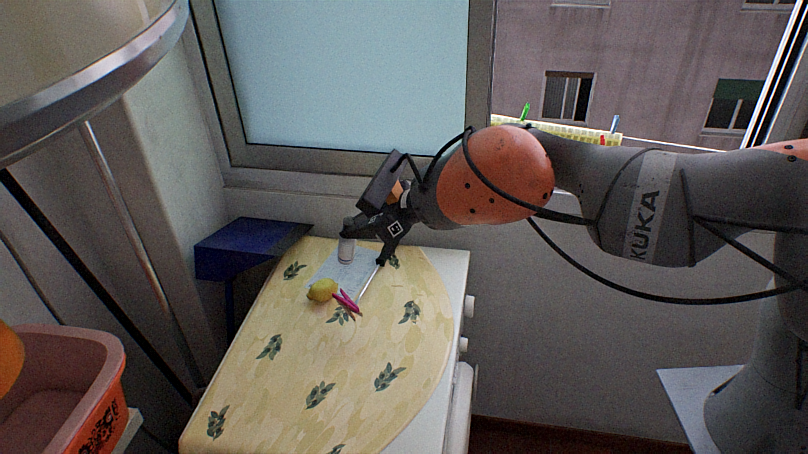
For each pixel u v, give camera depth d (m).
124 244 1.329
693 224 0.596
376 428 1.009
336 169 1.401
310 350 1.153
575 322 1.558
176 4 0.297
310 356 1.141
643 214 0.617
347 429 1.008
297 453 0.970
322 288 1.231
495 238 1.425
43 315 1.217
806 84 1.076
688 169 0.614
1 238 0.990
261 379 1.099
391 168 0.830
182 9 0.303
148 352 1.399
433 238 1.460
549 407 1.812
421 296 1.268
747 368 1.066
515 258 1.454
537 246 1.417
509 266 1.474
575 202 1.329
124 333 1.494
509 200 0.656
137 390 1.571
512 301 1.550
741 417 1.061
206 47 1.257
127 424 1.106
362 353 1.144
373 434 0.999
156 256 1.335
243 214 1.525
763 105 1.174
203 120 1.358
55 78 0.215
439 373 1.100
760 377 1.013
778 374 0.978
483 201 0.704
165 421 1.725
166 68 1.197
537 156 0.679
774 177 0.585
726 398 1.109
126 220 1.102
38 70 0.208
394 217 0.826
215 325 1.510
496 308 1.578
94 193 1.242
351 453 0.969
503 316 1.592
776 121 1.129
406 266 1.349
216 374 1.111
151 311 1.473
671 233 0.611
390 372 1.105
